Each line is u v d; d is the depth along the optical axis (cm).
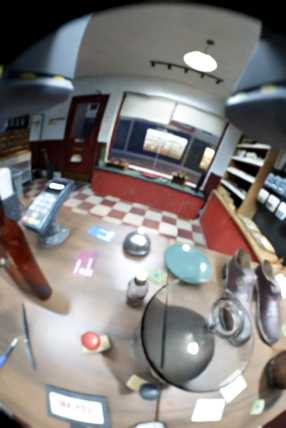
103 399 8.7
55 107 146.6
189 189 267.4
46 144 205.0
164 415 9.0
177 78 130.7
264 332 25.1
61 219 37.6
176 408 10.5
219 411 9.6
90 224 40.8
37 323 14.3
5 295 13.3
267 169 115.9
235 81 89.2
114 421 6.0
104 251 34.5
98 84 133.8
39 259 24.2
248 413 7.7
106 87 142.6
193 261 42.2
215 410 9.9
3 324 9.1
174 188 242.4
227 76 84.6
